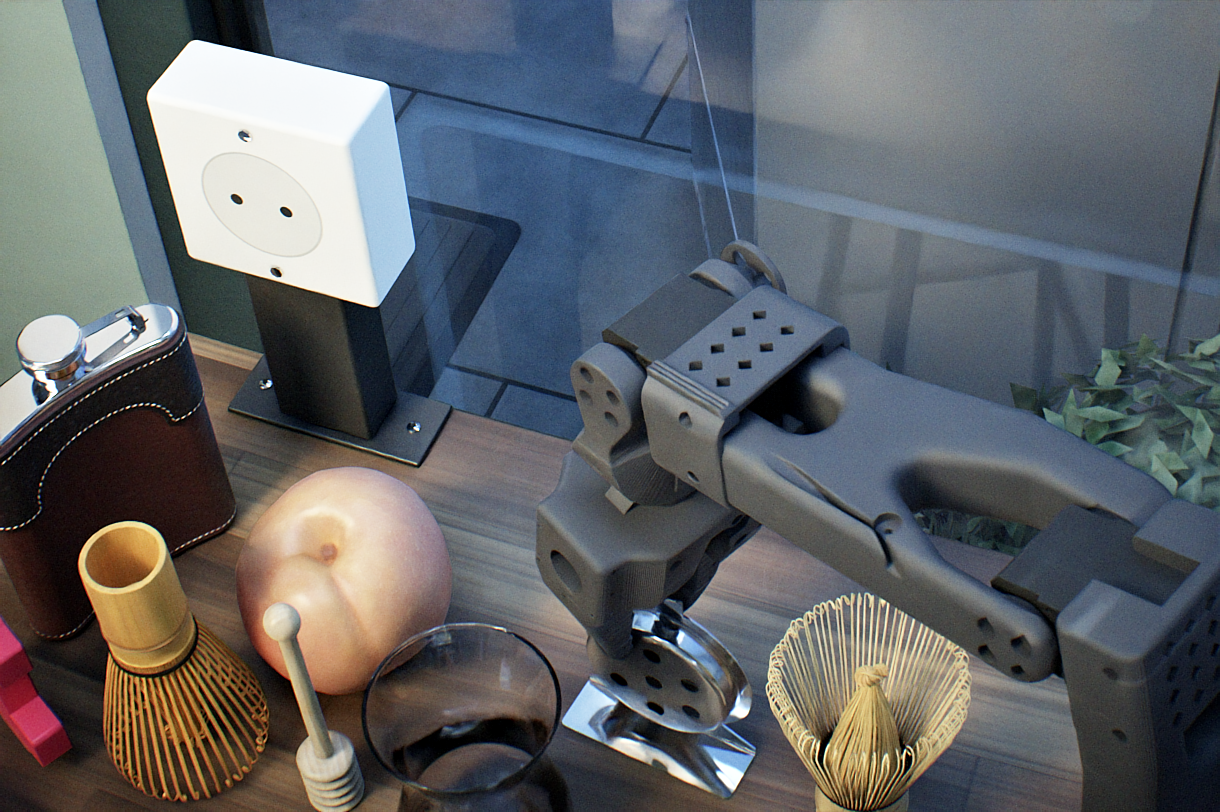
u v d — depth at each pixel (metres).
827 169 1.661
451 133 2.389
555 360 2.101
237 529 0.768
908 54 1.592
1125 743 0.430
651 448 0.525
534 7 2.573
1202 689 0.437
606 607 0.584
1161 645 0.419
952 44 1.591
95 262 0.957
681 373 0.510
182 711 0.669
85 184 0.919
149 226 0.948
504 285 2.189
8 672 0.640
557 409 2.048
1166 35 1.614
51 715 0.669
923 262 1.747
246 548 0.686
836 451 0.494
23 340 0.675
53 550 0.699
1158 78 1.644
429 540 0.686
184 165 0.718
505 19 2.556
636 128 2.383
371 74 2.481
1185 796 0.444
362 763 0.685
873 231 1.714
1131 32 1.607
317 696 0.707
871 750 0.631
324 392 0.787
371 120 0.692
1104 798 0.446
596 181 2.314
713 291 0.542
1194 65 1.640
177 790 0.662
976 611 0.449
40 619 0.716
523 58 2.494
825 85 1.602
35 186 0.936
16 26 0.865
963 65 1.607
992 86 1.625
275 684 0.711
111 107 0.896
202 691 0.709
